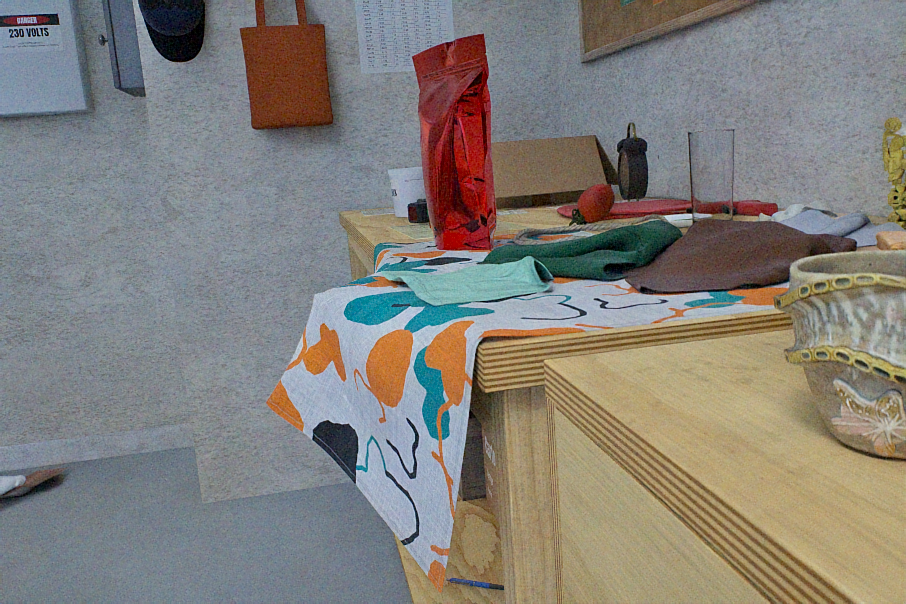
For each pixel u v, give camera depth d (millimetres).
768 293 689
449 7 2457
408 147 2504
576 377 486
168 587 2055
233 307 2479
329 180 2473
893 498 299
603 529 451
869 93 1211
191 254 2428
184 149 2375
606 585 456
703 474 333
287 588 2007
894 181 992
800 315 343
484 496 1929
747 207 1347
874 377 318
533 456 617
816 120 1338
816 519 288
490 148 1132
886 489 307
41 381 2974
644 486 389
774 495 309
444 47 1147
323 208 2483
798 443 358
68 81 2729
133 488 2728
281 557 2169
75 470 2940
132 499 2636
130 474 2860
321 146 2451
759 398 423
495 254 945
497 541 1709
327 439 831
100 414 3035
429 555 703
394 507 750
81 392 3009
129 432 3056
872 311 310
